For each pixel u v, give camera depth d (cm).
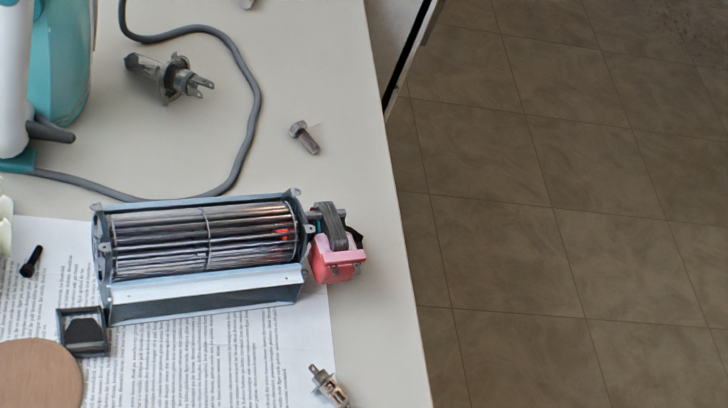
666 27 296.0
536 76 262.0
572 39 277.9
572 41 277.2
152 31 94.8
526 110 251.5
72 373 69.0
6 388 67.4
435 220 217.6
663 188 247.1
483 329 201.8
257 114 90.8
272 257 76.9
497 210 225.2
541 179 236.3
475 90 250.9
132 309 74.2
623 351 208.7
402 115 236.9
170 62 86.8
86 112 85.8
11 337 70.1
